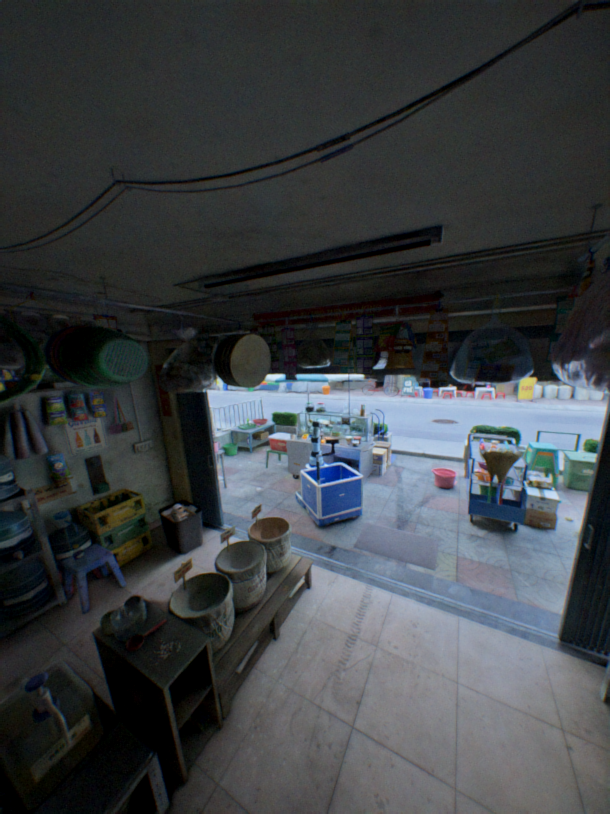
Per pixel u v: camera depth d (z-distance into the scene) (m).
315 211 0.884
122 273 1.440
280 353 2.386
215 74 0.455
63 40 0.403
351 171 0.699
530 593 2.165
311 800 1.174
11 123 0.538
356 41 0.413
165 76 0.457
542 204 0.875
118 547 2.525
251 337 1.644
